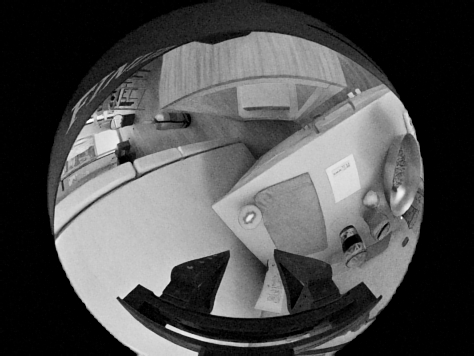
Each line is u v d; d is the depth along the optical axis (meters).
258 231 0.310
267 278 0.274
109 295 0.058
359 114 0.103
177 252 0.238
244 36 0.098
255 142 1.016
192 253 0.266
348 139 0.140
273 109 0.713
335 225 0.219
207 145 0.558
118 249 0.134
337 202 0.198
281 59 0.115
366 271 0.143
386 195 0.093
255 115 0.780
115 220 0.154
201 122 1.097
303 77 0.125
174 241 0.247
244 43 0.111
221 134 1.089
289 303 0.060
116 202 0.170
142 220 0.208
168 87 0.210
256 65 0.138
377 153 0.111
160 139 1.392
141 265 0.157
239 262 0.362
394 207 0.083
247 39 0.102
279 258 0.101
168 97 0.225
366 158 0.132
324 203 0.212
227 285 0.280
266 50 0.111
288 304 0.061
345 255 0.159
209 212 0.378
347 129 0.133
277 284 0.254
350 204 0.184
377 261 0.125
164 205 0.271
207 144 0.562
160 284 0.164
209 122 1.071
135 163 0.248
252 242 0.338
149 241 0.200
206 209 0.375
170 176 0.323
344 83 0.086
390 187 0.074
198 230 0.315
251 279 0.355
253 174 0.376
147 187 0.251
